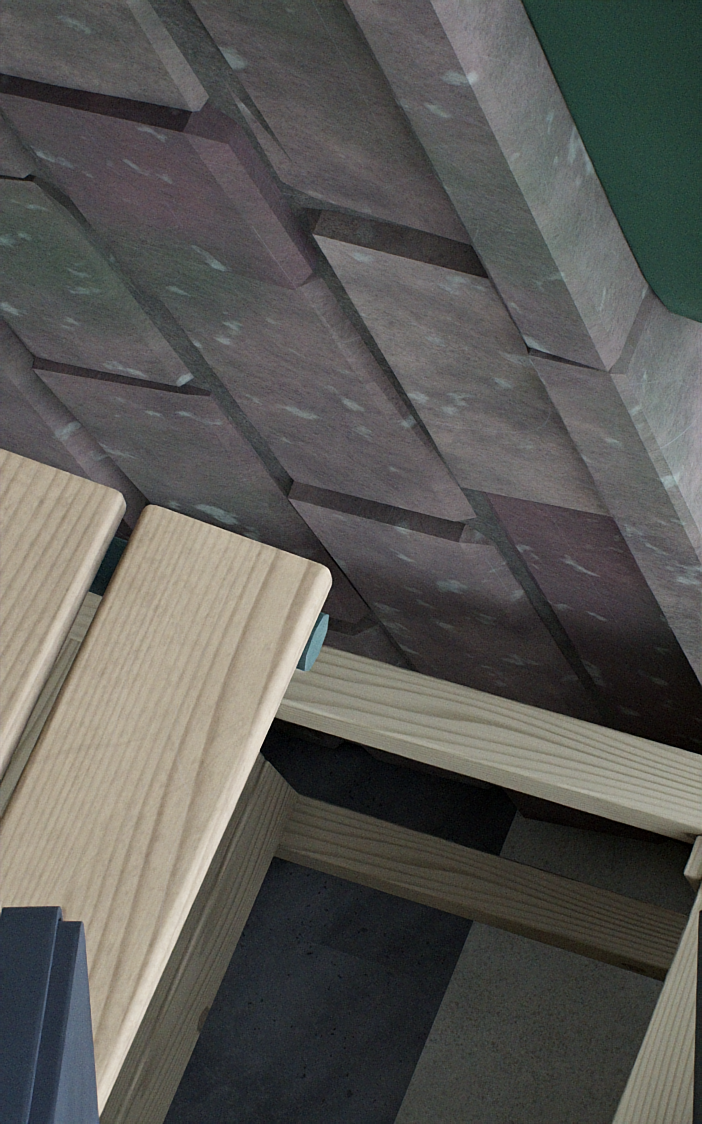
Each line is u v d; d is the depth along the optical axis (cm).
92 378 223.3
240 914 277.1
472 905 273.8
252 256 190.2
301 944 294.2
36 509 112.7
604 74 156.2
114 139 181.1
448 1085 285.1
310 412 215.1
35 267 208.8
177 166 181.0
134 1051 265.0
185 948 269.9
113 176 186.9
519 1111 282.4
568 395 183.9
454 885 274.9
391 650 262.7
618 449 188.8
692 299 177.3
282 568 111.3
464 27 148.3
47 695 239.1
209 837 108.2
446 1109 284.3
